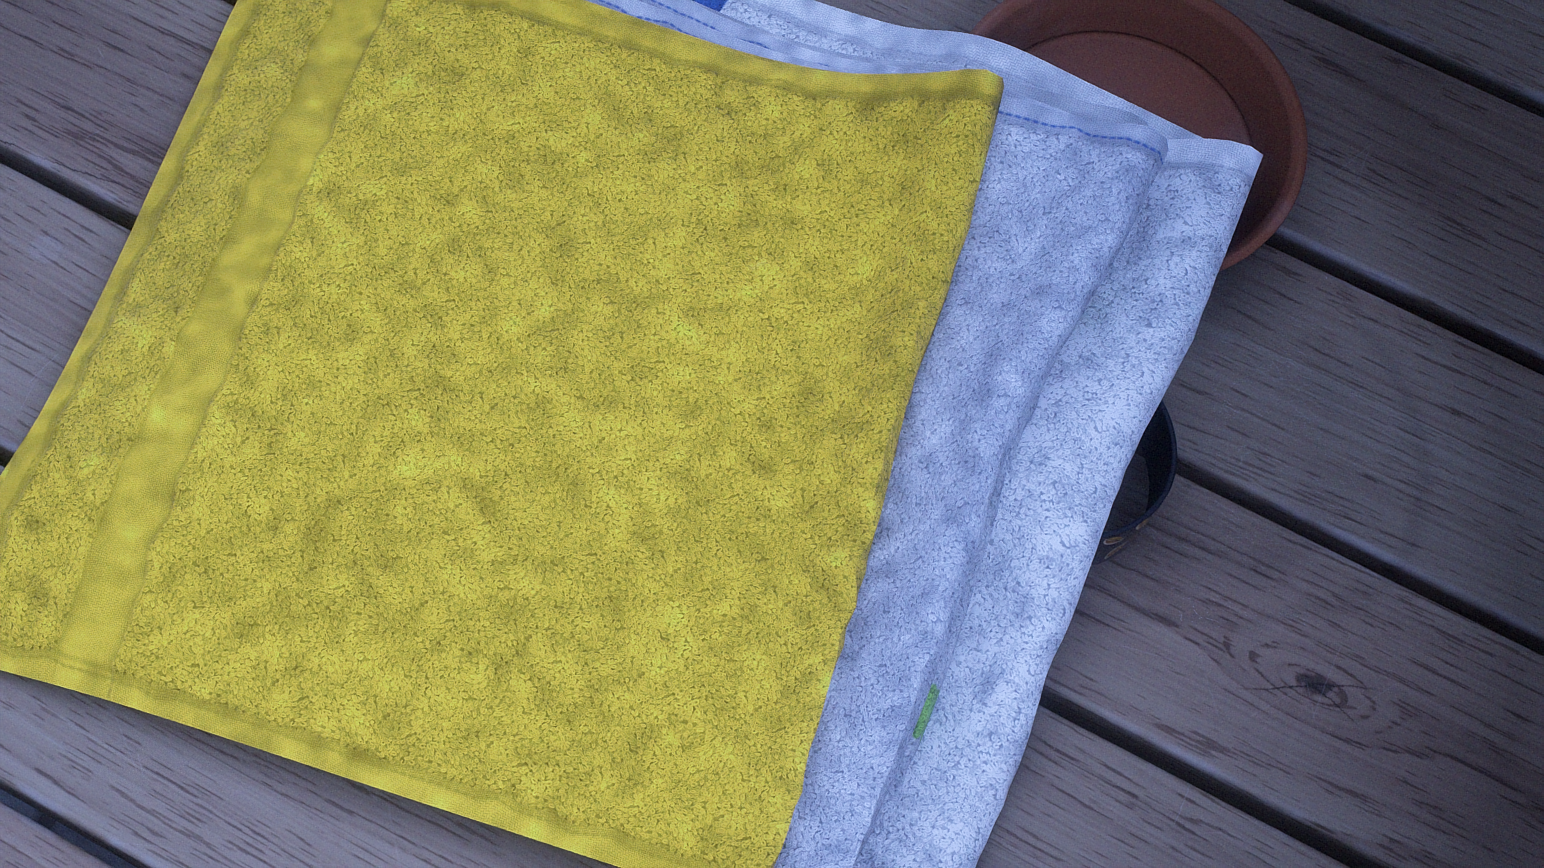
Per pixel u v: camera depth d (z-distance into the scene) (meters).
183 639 0.685
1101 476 0.690
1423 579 0.721
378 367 0.709
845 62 0.755
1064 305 0.682
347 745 0.675
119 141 0.775
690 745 0.665
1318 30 0.793
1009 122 0.715
